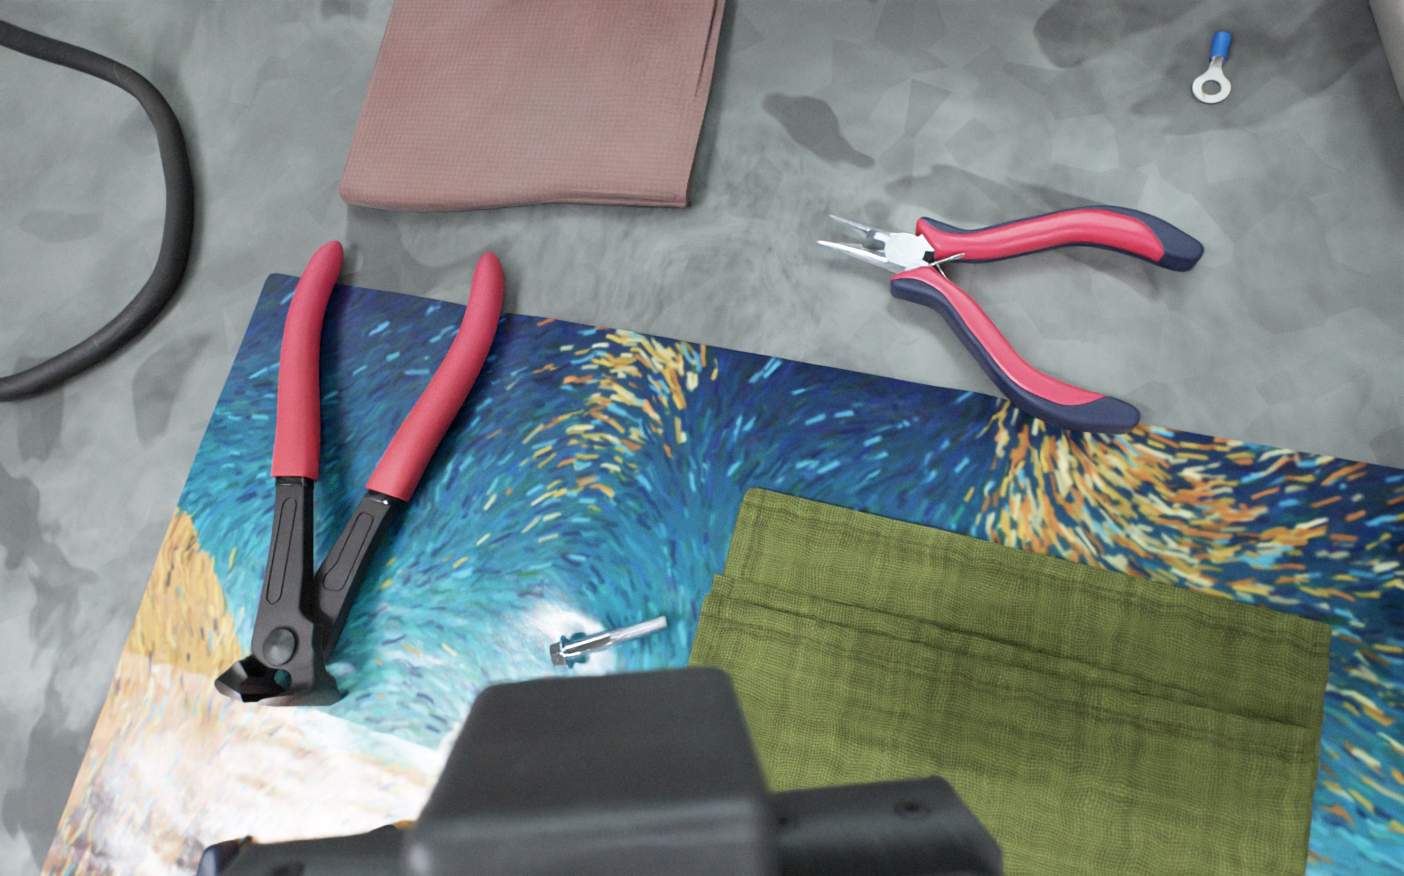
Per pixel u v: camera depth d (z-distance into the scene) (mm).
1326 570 239
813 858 96
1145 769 232
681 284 302
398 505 293
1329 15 280
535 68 327
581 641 267
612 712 87
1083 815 232
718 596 267
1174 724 233
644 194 304
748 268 298
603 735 81
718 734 81
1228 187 272
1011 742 240
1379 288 256
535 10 333
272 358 326
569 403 297
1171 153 279
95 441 334
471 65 332
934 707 245
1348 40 277
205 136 362
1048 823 233
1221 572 245
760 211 303
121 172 367
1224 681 236
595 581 277
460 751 79
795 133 308
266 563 305
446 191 320
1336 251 261
